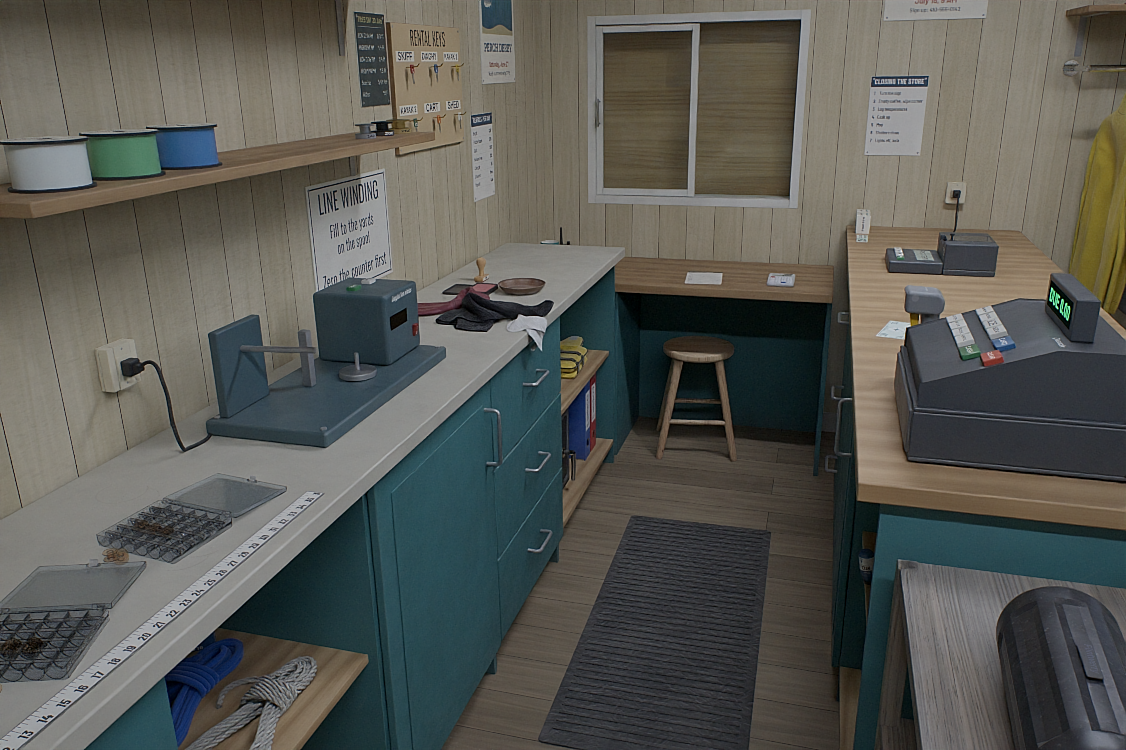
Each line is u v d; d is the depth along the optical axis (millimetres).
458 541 2037
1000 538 1425
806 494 3424
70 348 1532
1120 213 2977
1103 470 1420
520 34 3563
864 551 1913
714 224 3862
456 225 3094
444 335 2337
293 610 1760
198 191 1813
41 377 1480
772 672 2429
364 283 2070
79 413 1562
